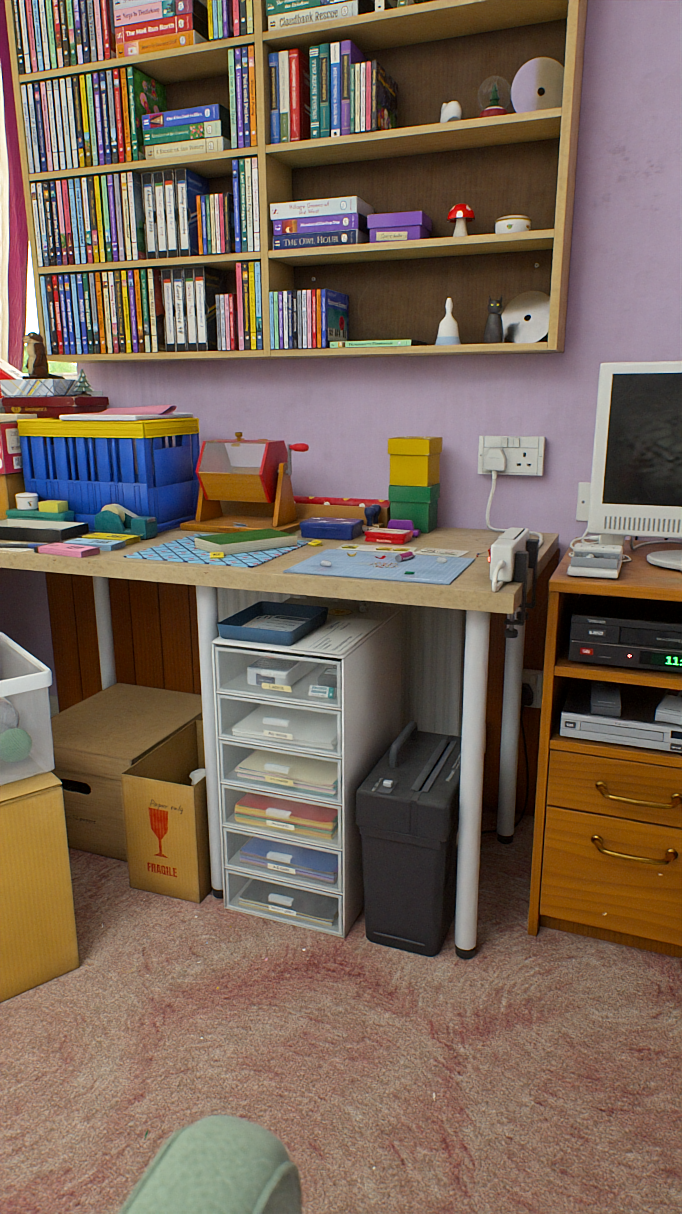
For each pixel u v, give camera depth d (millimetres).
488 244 1657
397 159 1787
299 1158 1138
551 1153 1144
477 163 1731
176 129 1821
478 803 1447
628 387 1452
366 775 1628
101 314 1993
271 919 1647
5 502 1906
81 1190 1095
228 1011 1406
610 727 1448
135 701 2104
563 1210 1065
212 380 2086
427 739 1705
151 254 1934
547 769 1501
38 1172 1121
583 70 1625
